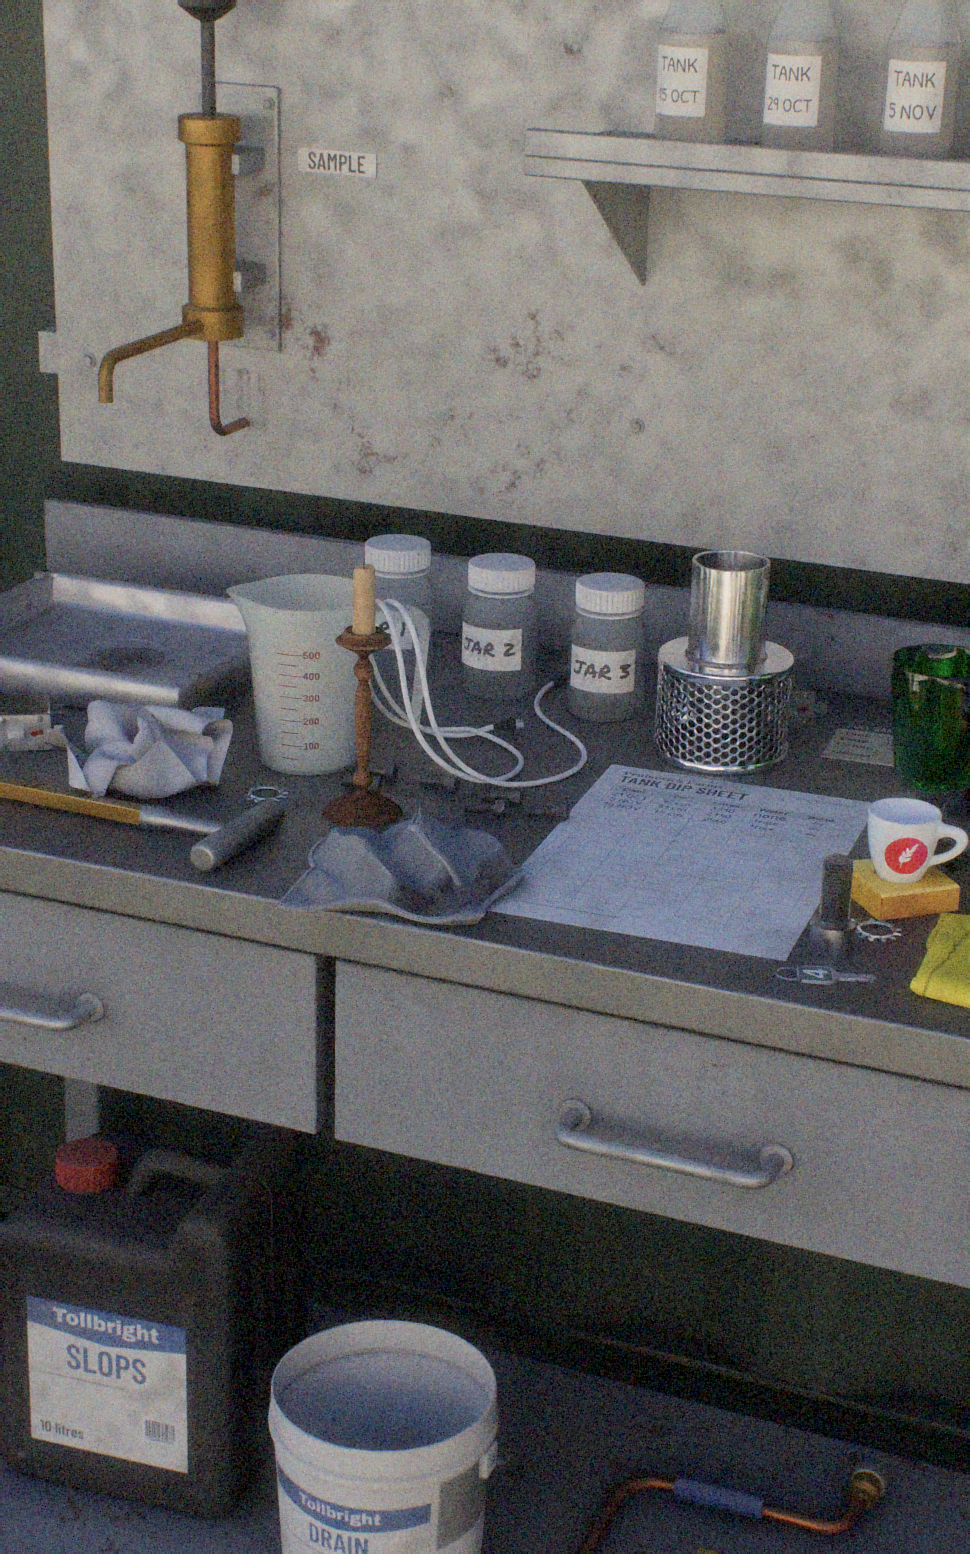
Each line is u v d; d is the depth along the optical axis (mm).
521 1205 2559
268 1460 2364
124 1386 2255
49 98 2329
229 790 1938
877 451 2133
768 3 2052
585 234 2172
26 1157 2792
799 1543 2272
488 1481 2342
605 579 2089
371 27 2188
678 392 2184
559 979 1684
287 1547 2158
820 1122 1659
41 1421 2299
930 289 2073
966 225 2046
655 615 2220
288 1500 2130
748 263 2125
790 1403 2558
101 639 2244
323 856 1794
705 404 2178
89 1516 2284
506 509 2281
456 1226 2632
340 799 1897
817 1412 2549
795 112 1952
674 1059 1686
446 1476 2084
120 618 2302
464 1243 2627
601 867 1816
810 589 2236
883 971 1669
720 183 1927
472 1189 2595
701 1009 1650
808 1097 1656
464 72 2168
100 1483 2301
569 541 2311
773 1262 2466
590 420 2223
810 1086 1653
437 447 2288
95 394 2409
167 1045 1846
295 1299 2353
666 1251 2553
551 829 1881
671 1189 1719
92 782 1886
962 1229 1643
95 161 2331
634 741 2058
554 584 2249
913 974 1666
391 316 2265
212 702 2090
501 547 2347
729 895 1776
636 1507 2313
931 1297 2453
